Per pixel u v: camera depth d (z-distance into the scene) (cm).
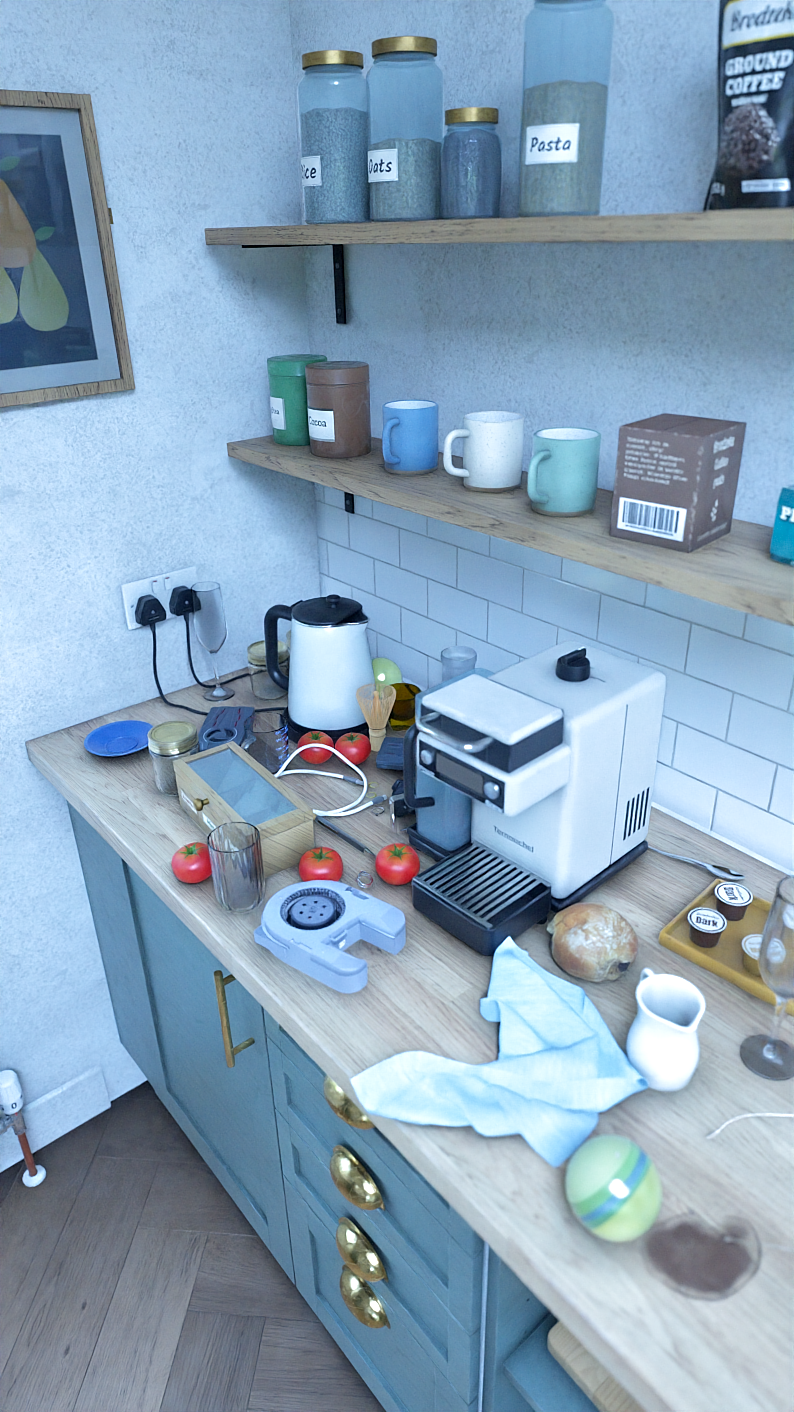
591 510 113.7
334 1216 125.6
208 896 119.5
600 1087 89.0
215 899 118.9
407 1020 100.0
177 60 136.7
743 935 109.9
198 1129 167.3
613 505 103.7
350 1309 122.1
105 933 175.2
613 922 104.8
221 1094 150.2
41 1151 188.9
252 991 108.3
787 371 101.7
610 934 103.6
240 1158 153.2
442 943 110.7
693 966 106.3
